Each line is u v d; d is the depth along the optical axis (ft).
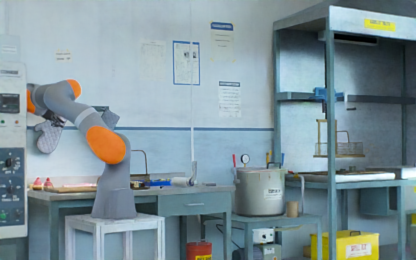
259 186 14.207
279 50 16.424
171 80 15.000
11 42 12.767
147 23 14.684
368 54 18.289
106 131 10.531
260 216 14.243
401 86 18.993
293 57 16.790
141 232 14.521
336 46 17.623
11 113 10.469
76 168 13.713
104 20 14.113
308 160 17.014
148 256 14.607
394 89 18.850
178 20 15.127
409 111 18.852
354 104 17.960
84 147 13.817
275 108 16.392
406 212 16.708
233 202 15.897
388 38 18.375
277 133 16.347
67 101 10.794
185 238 14.801
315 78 17.191
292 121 16.738
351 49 17.930
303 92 16.260
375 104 18.412
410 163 18.824
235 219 13.883
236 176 14.407
